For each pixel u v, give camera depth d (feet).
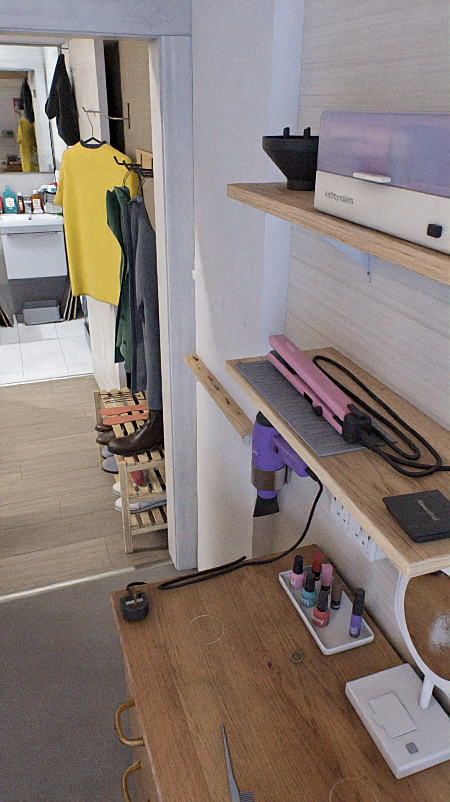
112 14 4.996
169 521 7.927
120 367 10.326
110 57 8.963
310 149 2.621
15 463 10.257
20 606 7.355
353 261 3.344
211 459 6.025
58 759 5.650
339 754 2.850
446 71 2.464
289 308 4.229
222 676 3.230
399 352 3.052
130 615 3.514
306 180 2.797
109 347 10.887
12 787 5.414
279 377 3.250
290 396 3.040
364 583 3.751
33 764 5.605
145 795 3.855
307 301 3.948
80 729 5.923
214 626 3.539
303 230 3.861
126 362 7.911
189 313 6.396
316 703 3.092
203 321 5.608
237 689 3.160
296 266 4.030
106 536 8.564
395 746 2.801
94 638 6.931
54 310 16.607
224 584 3.849
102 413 8.813
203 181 5.029
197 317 5.782
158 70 5.358
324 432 2.710
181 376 6.699
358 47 3.017
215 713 3.033
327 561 4.056
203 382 5.424
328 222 2.130
